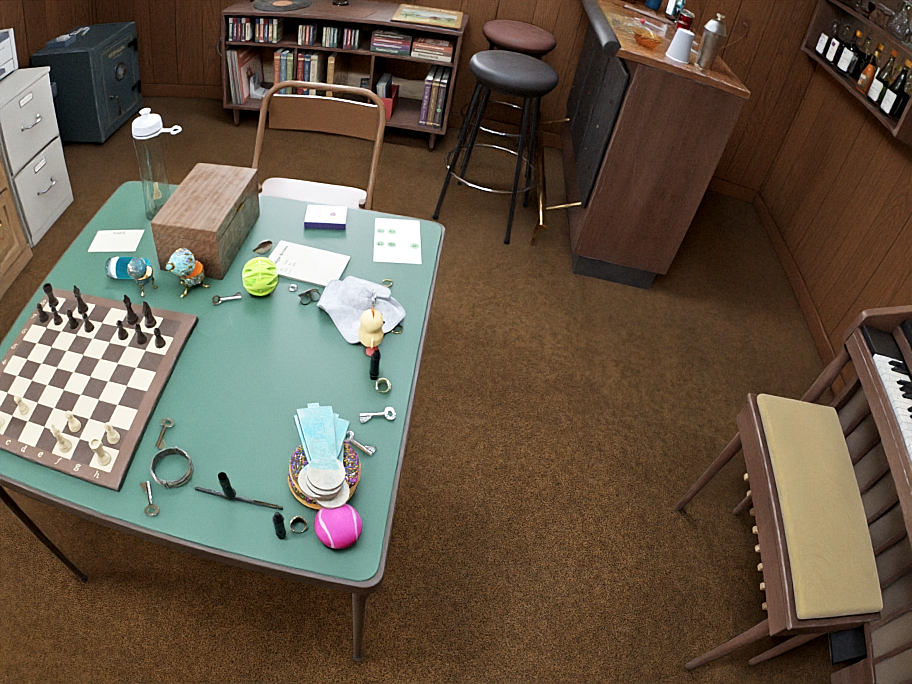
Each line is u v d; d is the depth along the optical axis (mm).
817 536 1089
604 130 2018
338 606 1400
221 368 976
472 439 1819
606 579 1560
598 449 1865
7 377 850
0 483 759
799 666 1394
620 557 1613
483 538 1600
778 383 2216
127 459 810
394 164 2801
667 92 1791
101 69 2354
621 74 1856
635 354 2183
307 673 1263
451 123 3140
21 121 1727
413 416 1842
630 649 1419
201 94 3061
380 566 799
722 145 1903
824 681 1354
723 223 2999
